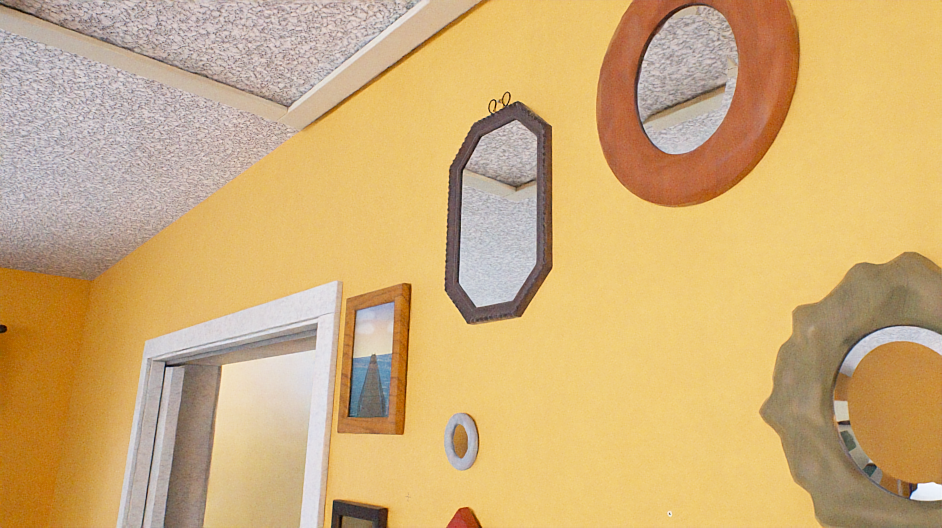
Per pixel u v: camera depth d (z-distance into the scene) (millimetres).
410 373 940
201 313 1703
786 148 571
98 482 2199
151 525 1837
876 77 525
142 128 1430
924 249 477
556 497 695
